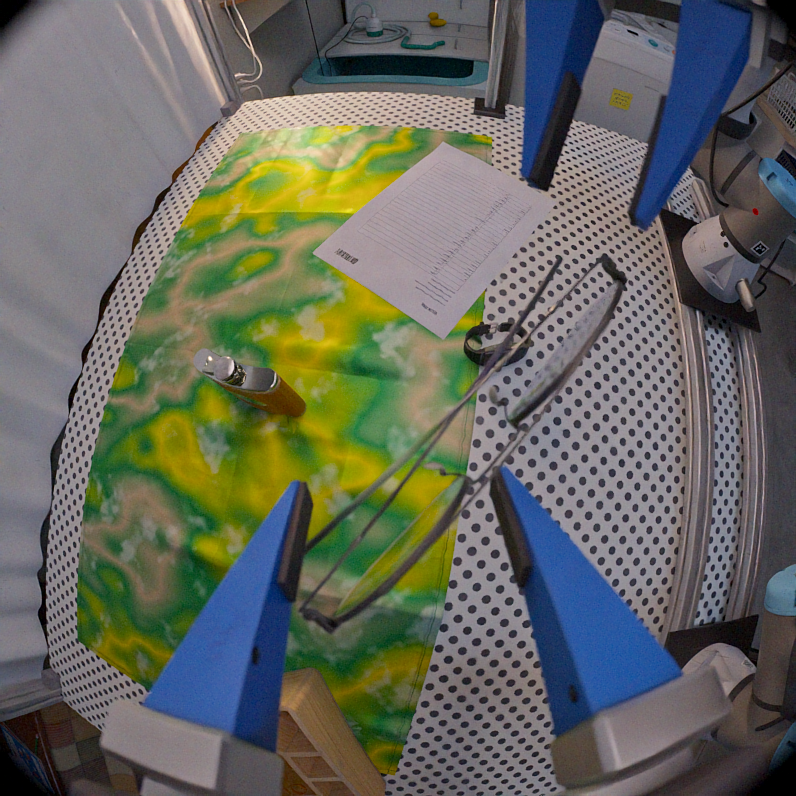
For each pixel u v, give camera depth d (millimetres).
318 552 361
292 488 92
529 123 66
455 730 291
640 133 931
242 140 571
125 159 431
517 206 480
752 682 160
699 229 391
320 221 486
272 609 63
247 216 500
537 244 459
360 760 259
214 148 573
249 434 396
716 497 346
